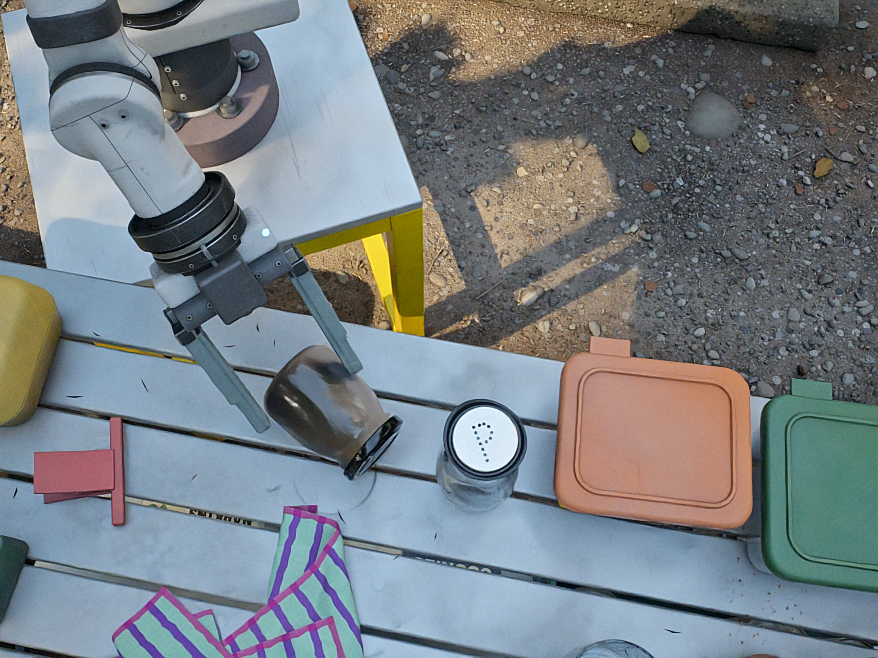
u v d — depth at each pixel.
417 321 1.169
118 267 0.829
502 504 0.646
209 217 0.498
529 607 0.619
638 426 0.590
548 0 1.709
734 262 1.531
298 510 0.634
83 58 0.449
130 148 0.469
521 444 0.546
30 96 0.903
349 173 0.871
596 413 0.593
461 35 1.715
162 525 0.638
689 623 0.616
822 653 0.609
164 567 0.627
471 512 0.644
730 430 0.589
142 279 0.824
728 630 0.614
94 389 0.677
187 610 0.613
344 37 0.936
